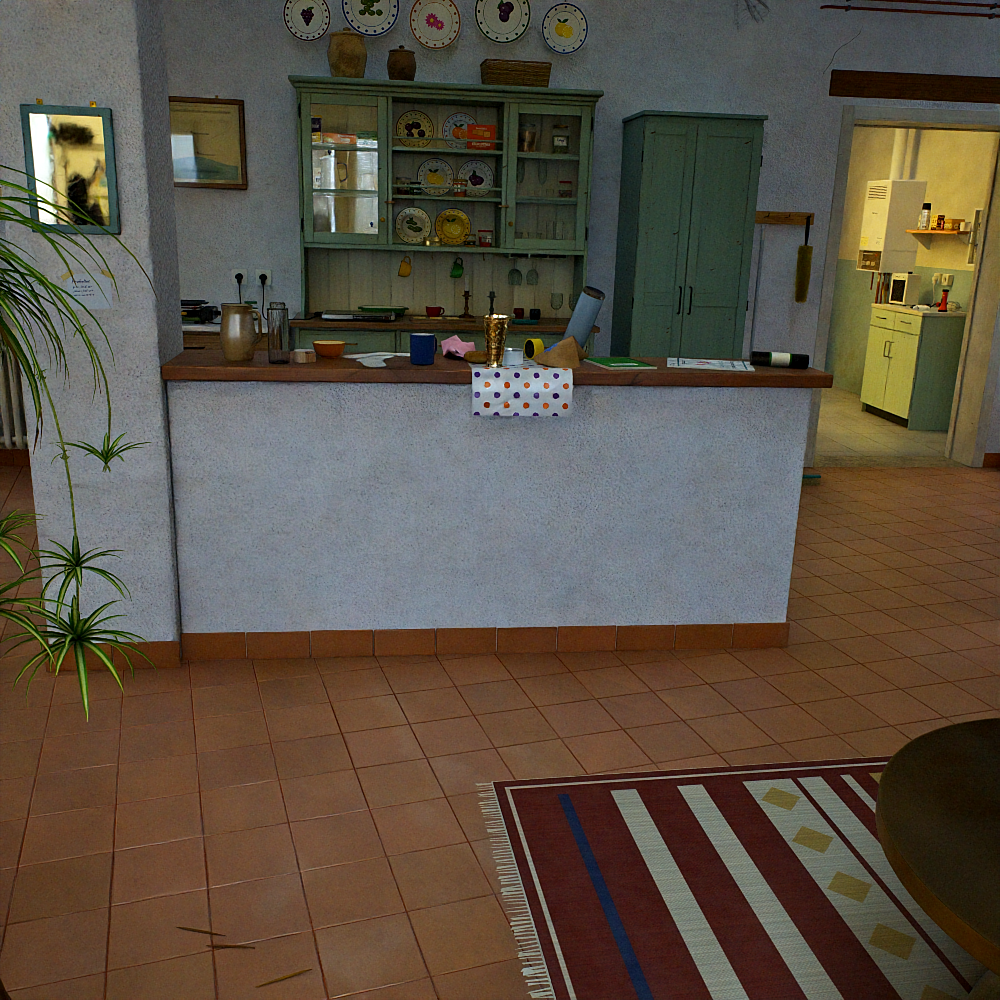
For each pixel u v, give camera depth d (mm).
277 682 3170
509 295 5747
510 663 3358
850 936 2111
